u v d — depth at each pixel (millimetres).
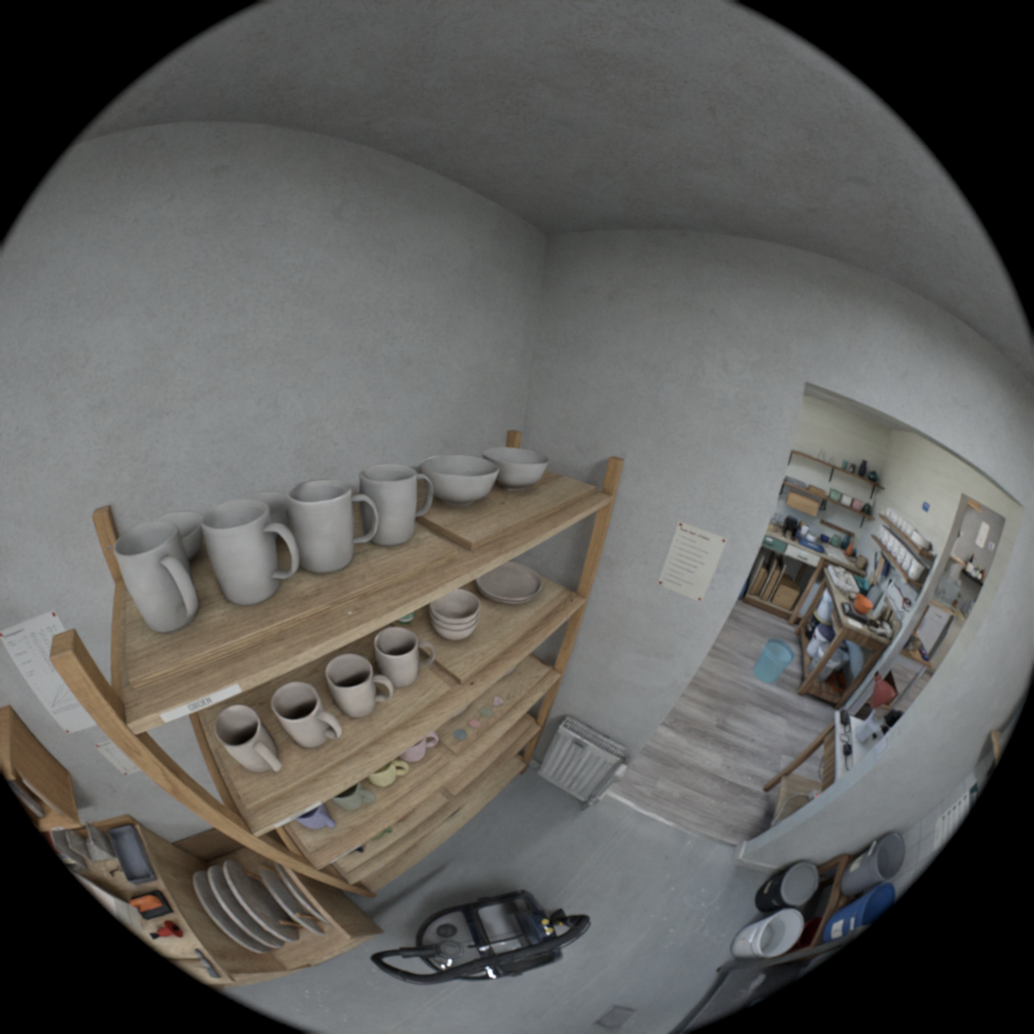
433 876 914
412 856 917
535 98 265
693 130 248
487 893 854
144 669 194
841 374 498
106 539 299
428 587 452
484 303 820
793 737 1511
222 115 145
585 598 1030
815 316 499
